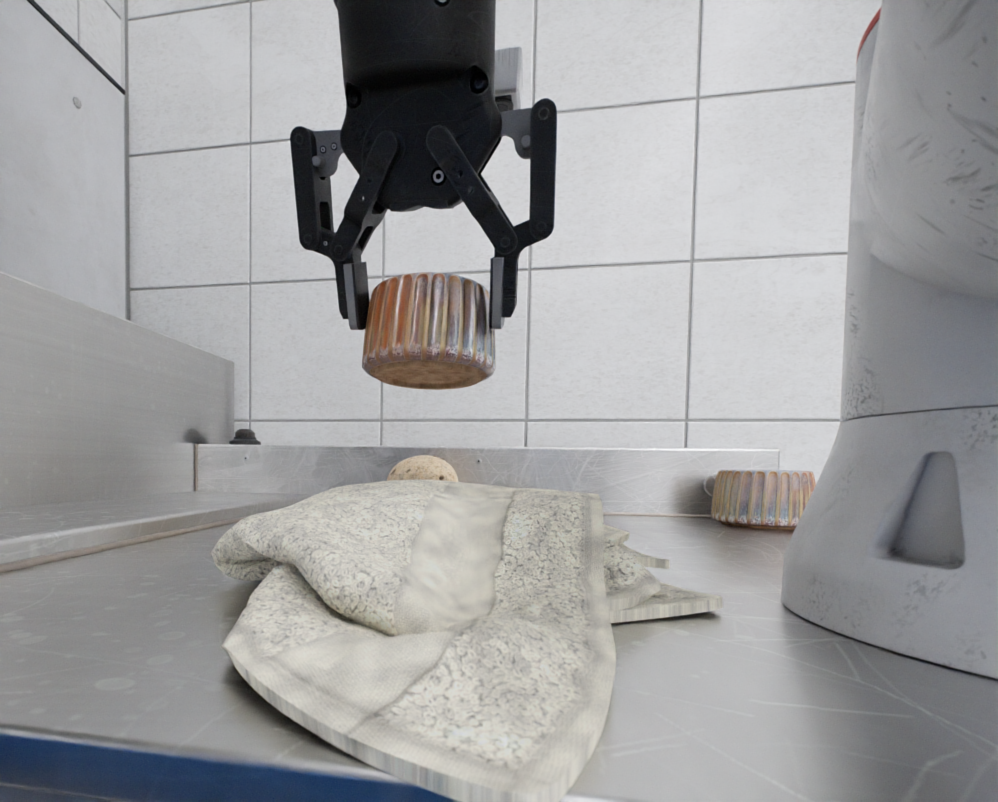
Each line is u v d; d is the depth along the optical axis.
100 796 0.102
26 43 0.623
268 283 0.768
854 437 0.187
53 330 0.459
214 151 0.773
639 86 0.667
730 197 0.653
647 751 0.099
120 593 0.212
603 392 0.688
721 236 0.657
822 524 0.188
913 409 0.165
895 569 0.157
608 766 0.094
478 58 0.238
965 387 0.153
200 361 0.681
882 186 0.143
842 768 0.095
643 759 0.097
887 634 0.157
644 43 0.664
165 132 0.786
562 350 0.696
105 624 0.171
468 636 0.120
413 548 0.184
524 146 0.254
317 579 0.158
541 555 0.187
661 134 0.664
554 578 0.178
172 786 0.099
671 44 0.659
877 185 0.147
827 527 0.185
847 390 0.196
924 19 0.090
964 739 0.106
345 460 0.638
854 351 0.191
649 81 0.665
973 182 0.108
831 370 0.640
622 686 0.129
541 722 0.100
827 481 0.196
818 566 0.183
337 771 0.093
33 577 0.238
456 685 0.109
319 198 0.293
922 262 0.153
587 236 0.685
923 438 0.161
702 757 0.098
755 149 0.646
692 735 0.106
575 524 0.194
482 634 0.122
